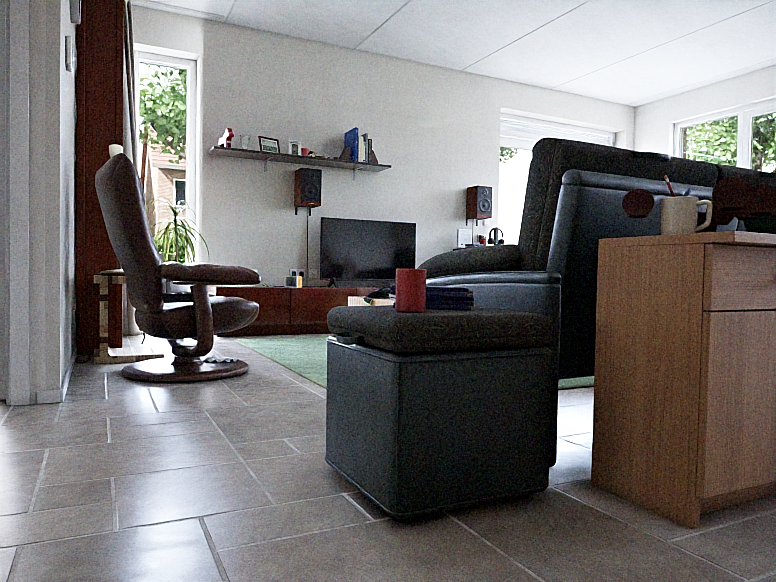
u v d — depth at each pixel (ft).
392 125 18.394
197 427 6.326
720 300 3.877
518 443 4.263
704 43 16.776
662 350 4.160
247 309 9.339
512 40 16.861
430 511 3.945
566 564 3.437
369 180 18.110
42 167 7.224
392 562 3.430
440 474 3.970
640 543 3.722
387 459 3.914
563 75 19.711
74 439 5.790
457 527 3.924
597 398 4.705
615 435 4.539
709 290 3.842
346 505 4.266
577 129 22.562
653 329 4.228
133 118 14.520
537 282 4.988
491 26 15.938
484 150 19.995
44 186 7.242
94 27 11.421
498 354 4.151
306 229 17.259
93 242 11.561
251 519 3.994
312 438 5.986
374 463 4.098
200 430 6.208
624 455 4.460
